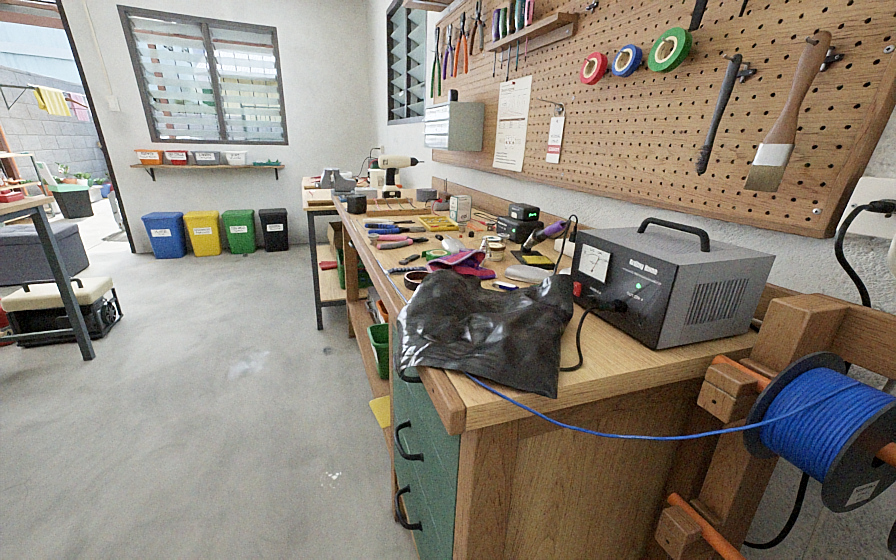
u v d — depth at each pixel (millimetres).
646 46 780
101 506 1236
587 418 551
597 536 754
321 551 1107
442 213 1475
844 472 372
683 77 712
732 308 557
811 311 449
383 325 1546
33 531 1168
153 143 3463
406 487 915
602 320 630
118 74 3235
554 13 1038
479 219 1385
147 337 2215
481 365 467
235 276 3182
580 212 1041
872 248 520
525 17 1082
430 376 478
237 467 1373
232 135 3713
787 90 571
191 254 3720
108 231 4468
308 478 1335
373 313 2006
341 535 1151
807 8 547
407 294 712
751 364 496
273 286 2995
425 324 572
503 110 1336
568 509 690
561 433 608
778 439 417
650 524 807
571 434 618
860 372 543
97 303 2211
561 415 530
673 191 749
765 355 494
